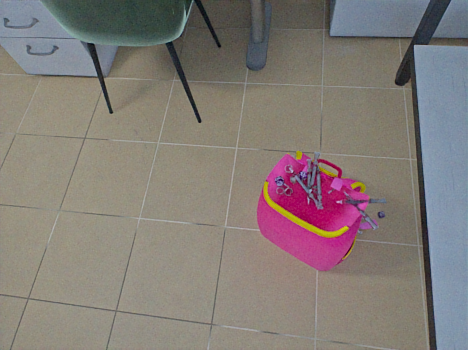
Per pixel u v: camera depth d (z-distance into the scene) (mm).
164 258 1280
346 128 1434
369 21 1535
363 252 1216
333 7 1539
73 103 1642
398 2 1435
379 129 1416
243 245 1271
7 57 1821
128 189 1417
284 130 1460
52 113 1629
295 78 1570
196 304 1200
